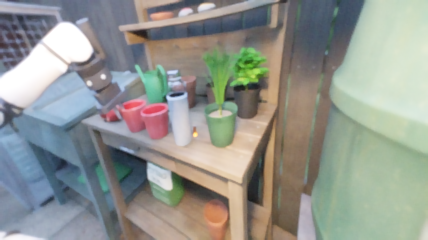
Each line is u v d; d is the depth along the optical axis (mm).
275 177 1122
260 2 617
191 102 923
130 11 1345
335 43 764
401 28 276
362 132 326
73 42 535
